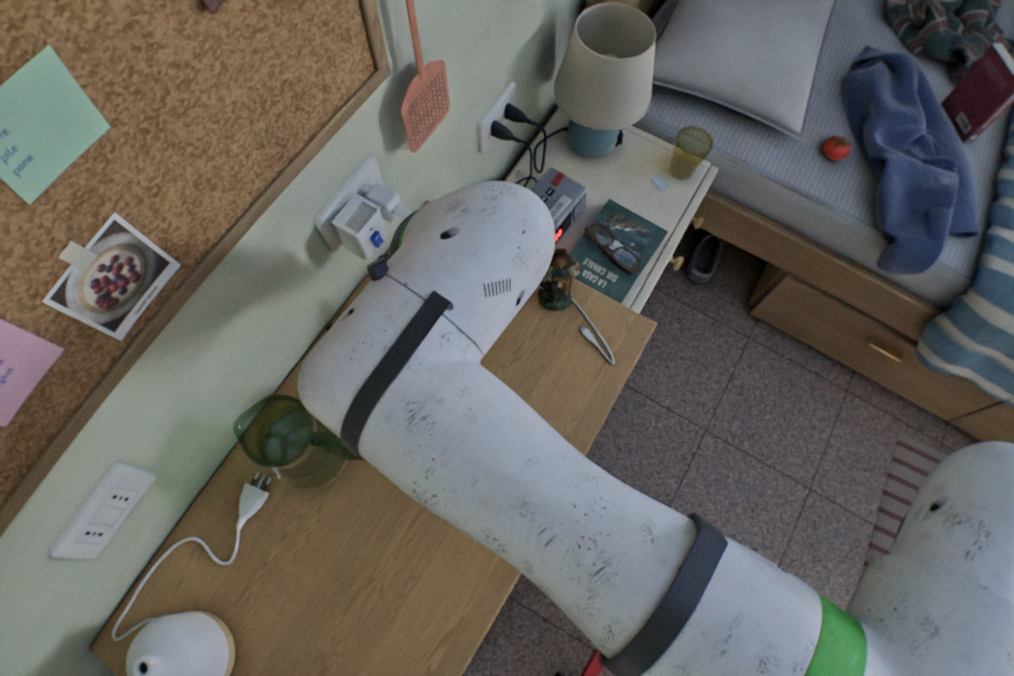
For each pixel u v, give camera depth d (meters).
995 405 1.394
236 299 0.653
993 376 1.251
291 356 0.835
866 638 0.335
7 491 0.456
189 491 0.758
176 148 0.460
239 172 0.541
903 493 1.508
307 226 0.708
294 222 0.680
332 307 0.873
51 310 0.422
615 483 0.391
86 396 0.497
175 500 0.737
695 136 1.335
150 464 0.651
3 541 0.487
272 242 0.661
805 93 1.273
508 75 1.025
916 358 1.434
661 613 0.330
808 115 1.358
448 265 0.415
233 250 0.607
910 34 1.467
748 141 1.324
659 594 0.338
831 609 0.348
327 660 0.700
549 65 1.187
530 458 0.378
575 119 1.112
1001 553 0.344
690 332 1.696
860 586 0.394
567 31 1.179
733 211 1.405
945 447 1.563
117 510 0.617
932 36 1.396
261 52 0.489
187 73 0.432
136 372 0.560
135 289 0.492
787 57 1.276
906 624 0.338
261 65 0.497
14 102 0.323
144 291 0.503
